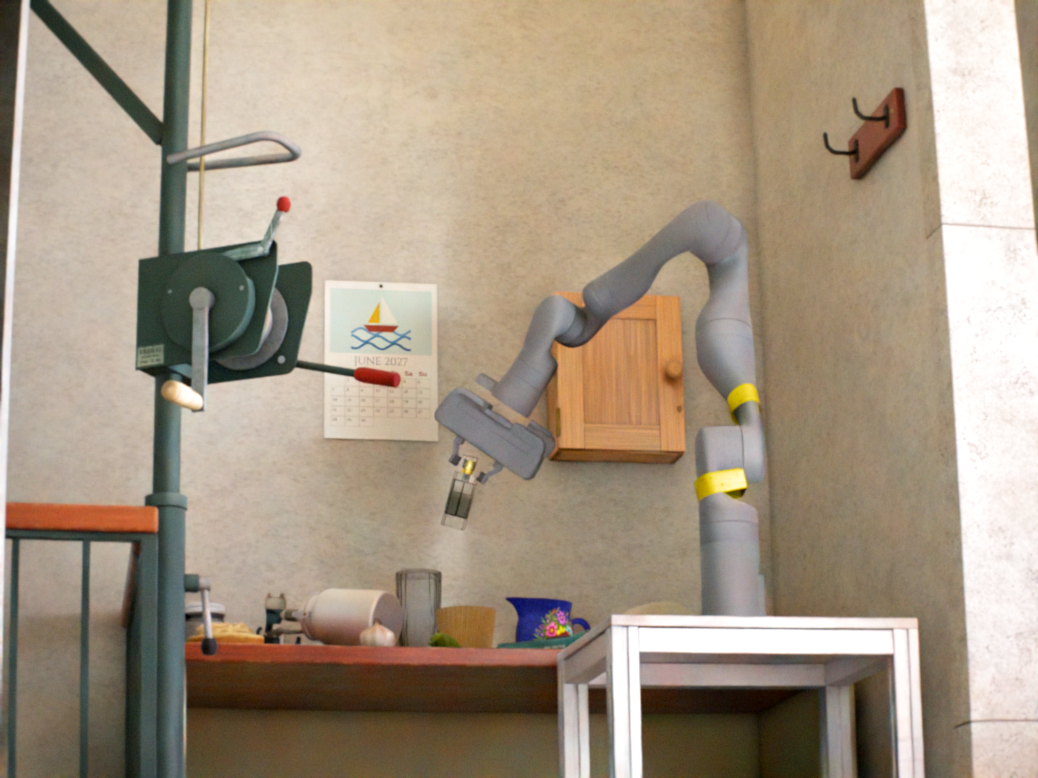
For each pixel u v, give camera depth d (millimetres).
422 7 4770
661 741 4466
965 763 3562
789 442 4526
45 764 4264
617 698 3531
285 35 4701
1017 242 3763
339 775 4340
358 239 4624
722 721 4497
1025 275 3751
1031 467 3671
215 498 4446
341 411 4529
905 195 3925
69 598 4348
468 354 4607
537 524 4548
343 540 4471
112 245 4530
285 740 4338
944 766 3657
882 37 4053
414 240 4644
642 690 4192
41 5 3992
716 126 4823
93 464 4419
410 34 4751
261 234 4590
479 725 4411
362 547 4475
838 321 4257
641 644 3561
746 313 3966
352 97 4694
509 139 4733
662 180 4771
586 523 4566
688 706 4398
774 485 4613
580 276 4688
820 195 4379
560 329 4177
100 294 4502
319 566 4451
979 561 3616
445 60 4750
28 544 4359
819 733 4141
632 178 4760
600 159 4758
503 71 4767
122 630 4352
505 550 4524
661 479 4615
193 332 3637
